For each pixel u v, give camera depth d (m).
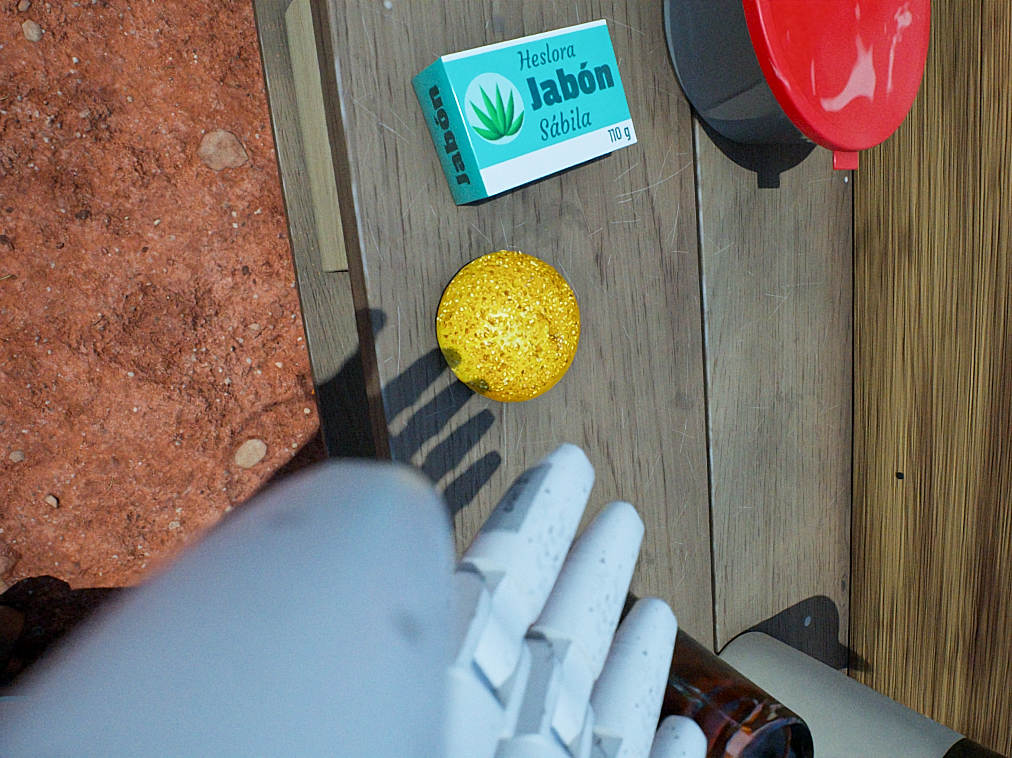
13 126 0.764
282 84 0.716
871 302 0.474
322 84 0.275
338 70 0.259
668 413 0.389
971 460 0.434
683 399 0.395
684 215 0.377
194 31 0.863
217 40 0.881
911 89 0.363
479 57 0.258
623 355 0.363
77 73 0.795
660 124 0.358
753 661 0.427
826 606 0.520
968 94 0.393
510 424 0.326
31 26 0.758
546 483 0.099
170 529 0.919
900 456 0.477
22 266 0.789
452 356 0.284
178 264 0.888
